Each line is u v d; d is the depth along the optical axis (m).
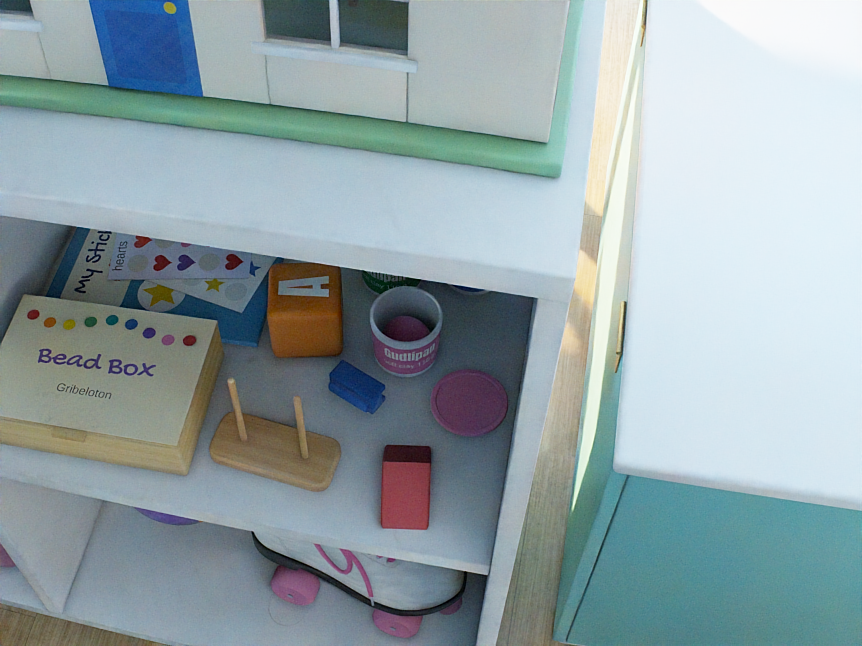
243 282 1.002
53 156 0.589
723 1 1.261
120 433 0.849
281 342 0.935
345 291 1.009
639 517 0.946
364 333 0.979
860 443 0.879
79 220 0.579
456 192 0.576
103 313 0.923
